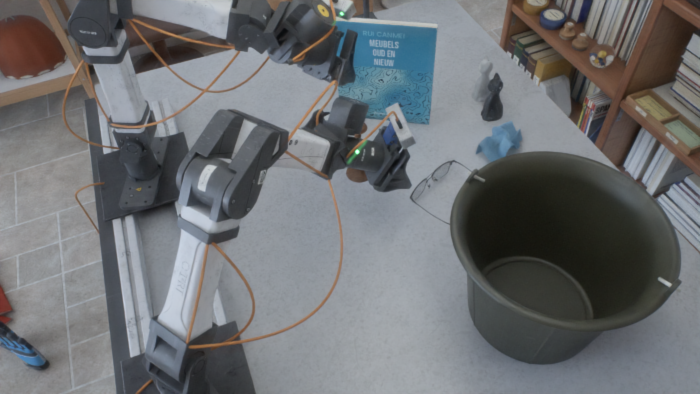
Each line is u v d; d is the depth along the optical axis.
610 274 0.934
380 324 0.994
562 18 1.801
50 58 2.567
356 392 0.918
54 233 2.285
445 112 1.341
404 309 1.011
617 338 0.955
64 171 2.510
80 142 2.628
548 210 0.978
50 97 2.855
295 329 0.996
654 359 0.928
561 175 0.922
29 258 2.211
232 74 1.478
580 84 2.015
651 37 1.434
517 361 0.938
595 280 0.977
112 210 1.136
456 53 1.486
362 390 0.920
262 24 0.880
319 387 0.927
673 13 1.399
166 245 1.130
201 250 0.726
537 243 1.036
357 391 0.919
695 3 1.289
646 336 0.954
